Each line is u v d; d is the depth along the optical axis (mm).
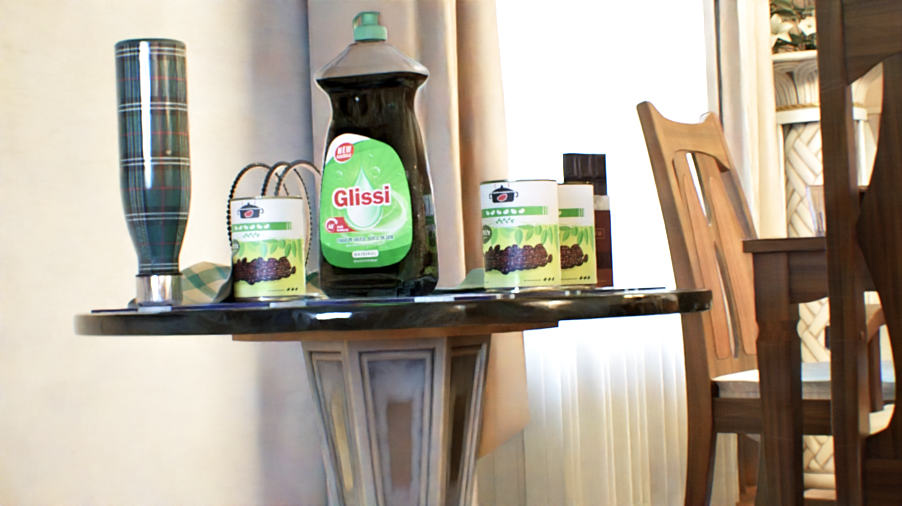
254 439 3012
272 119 3112
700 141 3586
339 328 1404
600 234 1815
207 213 2916
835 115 2039
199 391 2872
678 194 3365
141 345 2737
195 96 2901
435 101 3098
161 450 2772
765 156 4907
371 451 1655
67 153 2598
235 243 1703
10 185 2483
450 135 3079
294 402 3134
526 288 1558
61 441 2556
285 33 3165
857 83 5155
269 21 3118
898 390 2075
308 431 3172
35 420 2508
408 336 1557
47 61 2568
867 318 2344
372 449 1654
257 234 1686
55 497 2540
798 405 2804
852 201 2061
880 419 2228
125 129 1631
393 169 1527
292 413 3126
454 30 3227
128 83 1628
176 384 2816
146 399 2743
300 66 3206
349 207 1545
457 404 1685
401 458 1658
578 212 1647
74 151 2613
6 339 2461
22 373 2487
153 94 1624
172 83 1633
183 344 2838
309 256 3203
